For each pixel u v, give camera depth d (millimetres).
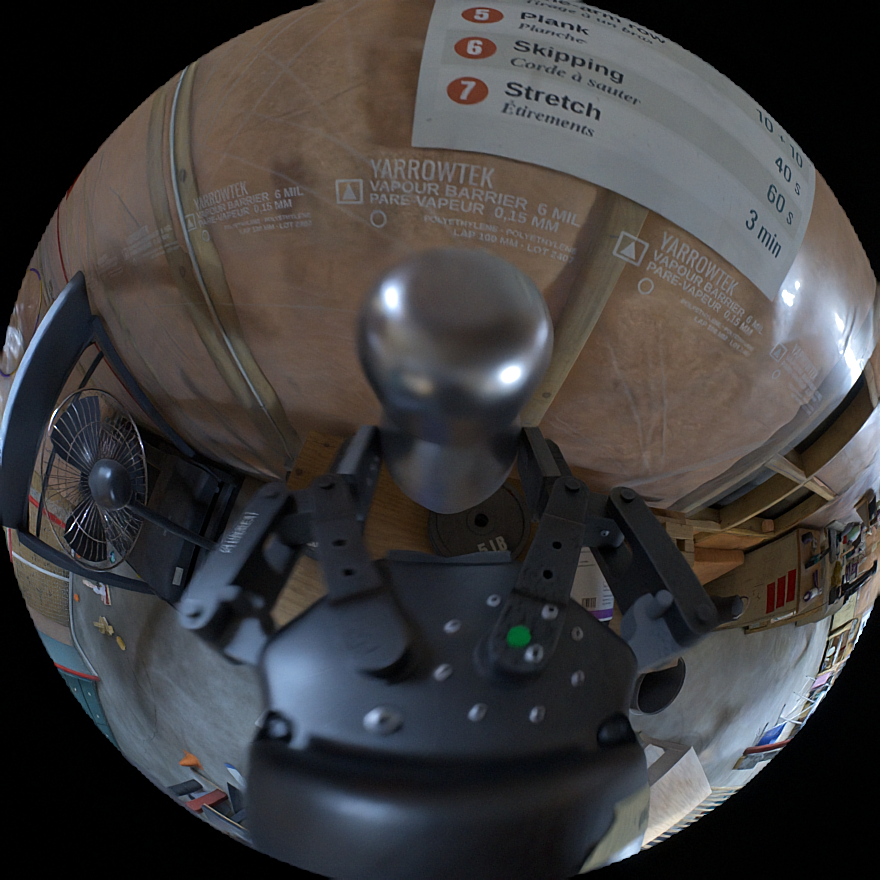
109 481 285
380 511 595
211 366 611
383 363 53
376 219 278
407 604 59
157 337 507
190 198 213
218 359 552
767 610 640
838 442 261
